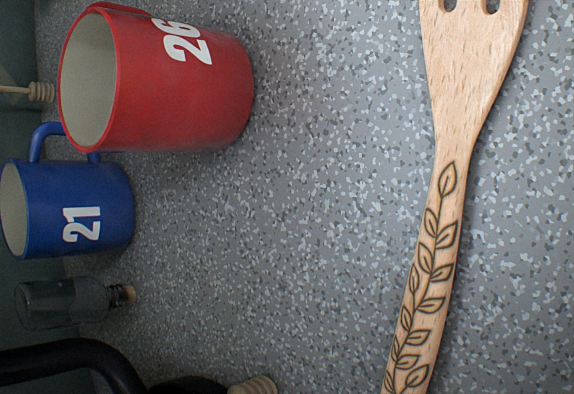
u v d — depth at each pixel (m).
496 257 0.212
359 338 0.255
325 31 0.293
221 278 0.332
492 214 0.217
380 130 0.262
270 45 0.320
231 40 0.328
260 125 0.320
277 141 0.309
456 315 0.221
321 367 0.269
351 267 0.265
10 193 0.396
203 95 0.294
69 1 0.532
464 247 0.224
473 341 0.212
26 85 0.565
